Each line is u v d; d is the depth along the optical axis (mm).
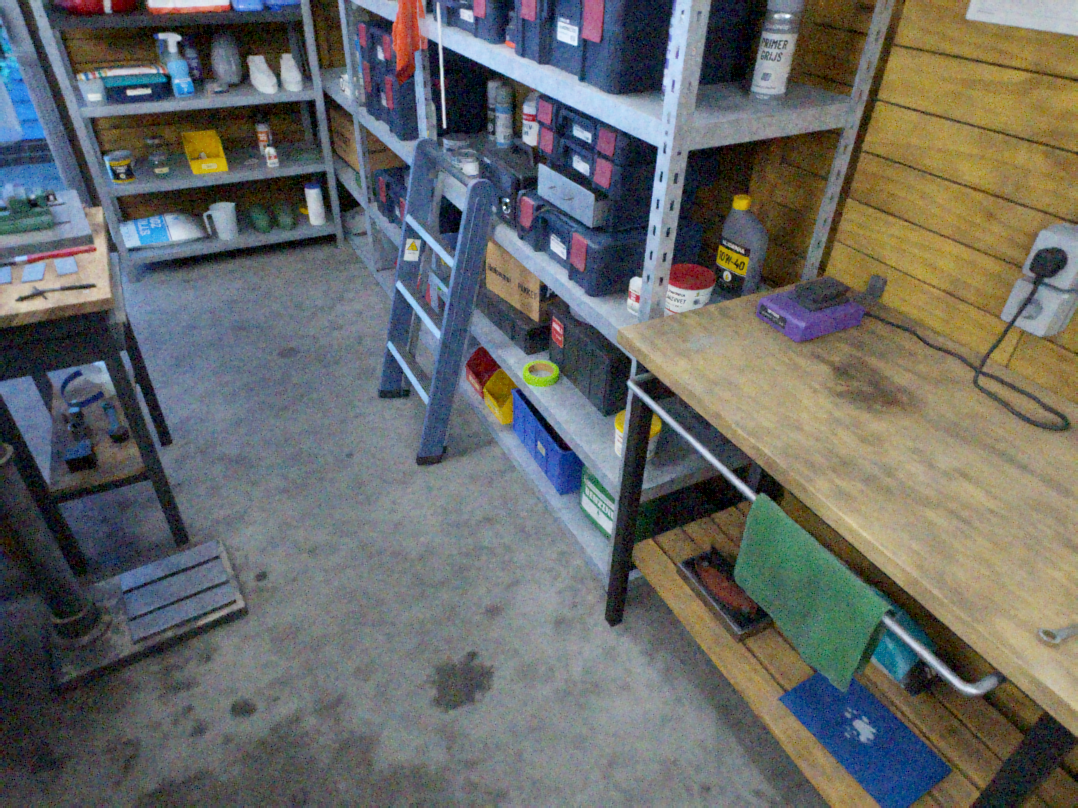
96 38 3227
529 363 2145
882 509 982
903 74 1328
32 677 1728
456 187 2252
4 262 1701
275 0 3175
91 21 2822
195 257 3634
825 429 1125
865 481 1028
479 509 2211
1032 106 1153
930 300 1391
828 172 1581
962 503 995
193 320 3119
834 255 1566
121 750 1588
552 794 1525
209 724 1638
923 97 1305
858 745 1355
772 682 1466
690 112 1212
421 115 2307
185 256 3437
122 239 3273
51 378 2740
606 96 1382
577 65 1504
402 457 2404
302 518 2166
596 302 1647
